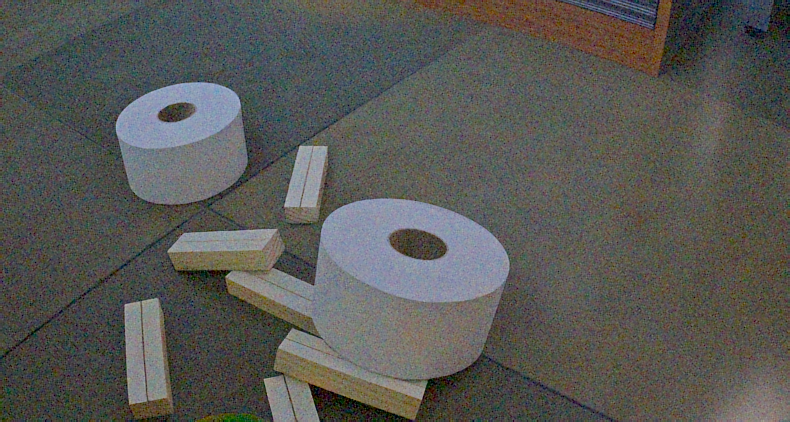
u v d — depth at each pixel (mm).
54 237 594
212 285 548
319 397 459
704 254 579
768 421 424
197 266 546
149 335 474
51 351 480
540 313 524
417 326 416
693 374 467
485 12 1005
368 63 887
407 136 736
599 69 891
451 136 737
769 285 543
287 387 448
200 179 627
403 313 412
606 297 537
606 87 846
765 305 522
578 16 909
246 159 688
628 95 831
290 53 916
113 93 835
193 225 611
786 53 1016
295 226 611
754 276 553
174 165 607
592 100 815
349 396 436
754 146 741
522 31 983
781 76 927
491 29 993
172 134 613
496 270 454
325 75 858
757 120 797
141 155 602
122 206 634
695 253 581
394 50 922
